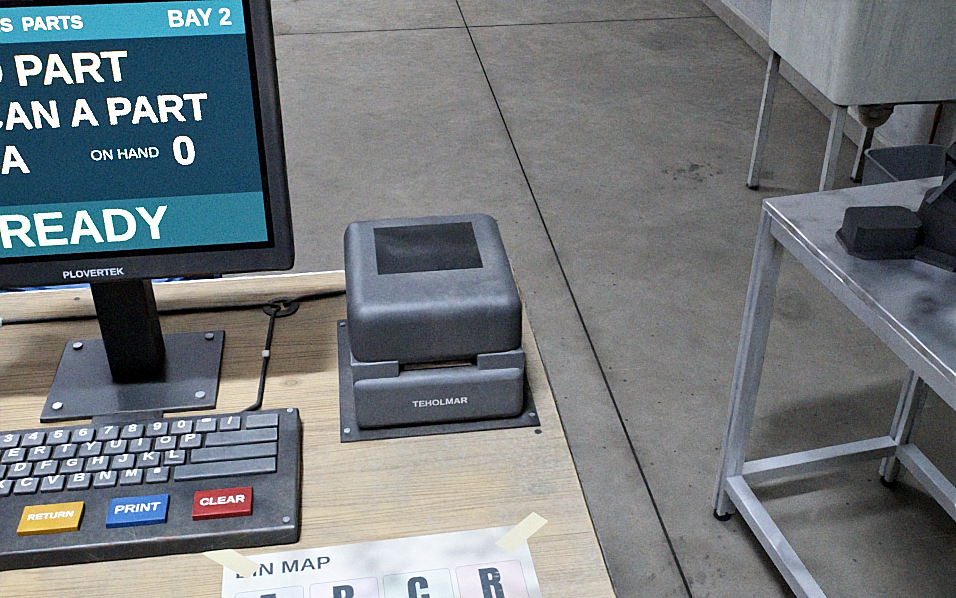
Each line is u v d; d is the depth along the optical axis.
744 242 3.488
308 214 3.661
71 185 1.052
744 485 2.280
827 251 1.795
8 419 1.199
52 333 1.348
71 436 1.136
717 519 2.386
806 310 3.133
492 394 1.166
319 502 1.083
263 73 1.036
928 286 1.697
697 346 2.973
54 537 1.008
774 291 2.045
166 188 1.066
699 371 2.871
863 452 2.379
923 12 2.926
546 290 3.231
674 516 2.394
